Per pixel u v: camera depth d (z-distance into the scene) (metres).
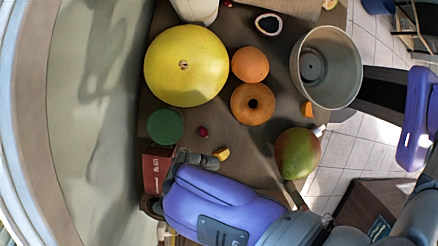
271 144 0.436
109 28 0.205
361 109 0.803
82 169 0.206
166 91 0.291
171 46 0.264
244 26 0.349
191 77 0.279
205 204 0.127
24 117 0.055
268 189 0.479
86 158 0.217
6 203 0.061
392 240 0.058
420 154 0.310
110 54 0.233
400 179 1.417
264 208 0.114
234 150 0.437
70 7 0.109
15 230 0.067
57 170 0.149
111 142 0.299
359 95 0.810
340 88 0.340
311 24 0.347
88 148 0.221
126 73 0.311
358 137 1.287
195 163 0.181
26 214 0.066
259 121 0.375
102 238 0.256
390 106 0.581
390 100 0.578
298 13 0.266
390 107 0.582
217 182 0.128
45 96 0.072
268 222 0.109
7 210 0.065
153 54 0.271
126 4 0.223
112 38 0.223
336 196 1.475
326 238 0.087
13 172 0.055
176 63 0.271
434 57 0.650
